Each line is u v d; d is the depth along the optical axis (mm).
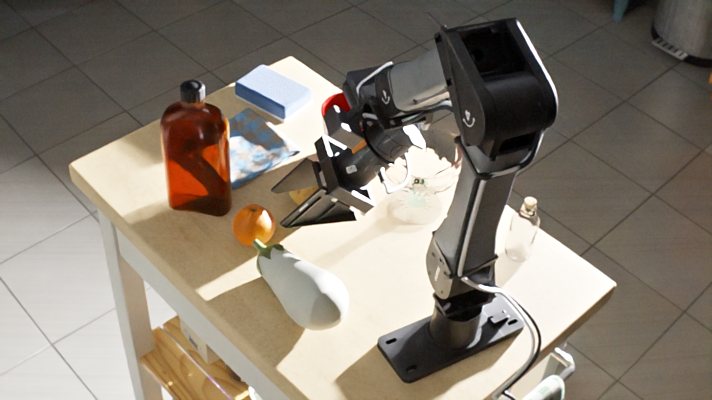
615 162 2871
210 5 3412
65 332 2262
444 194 1383
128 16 3337
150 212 1321
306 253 1280
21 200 2600
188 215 1321
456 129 2943
